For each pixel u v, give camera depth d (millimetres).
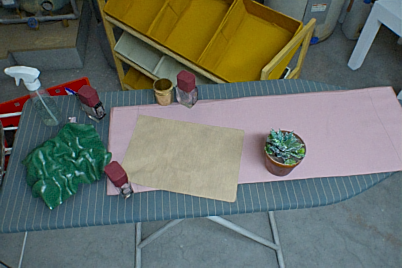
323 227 1634
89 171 807
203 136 877
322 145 855
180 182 805
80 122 919
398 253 1557
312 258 1554
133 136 882
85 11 2434
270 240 1605
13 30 2221
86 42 2397
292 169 777
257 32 1429
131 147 862
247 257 1564
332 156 836
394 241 1588
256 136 875
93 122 918
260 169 821
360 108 918
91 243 1618
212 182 804
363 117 901
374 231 1617
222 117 912
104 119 922
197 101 948
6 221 766
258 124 896
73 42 2141
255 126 893
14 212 778
